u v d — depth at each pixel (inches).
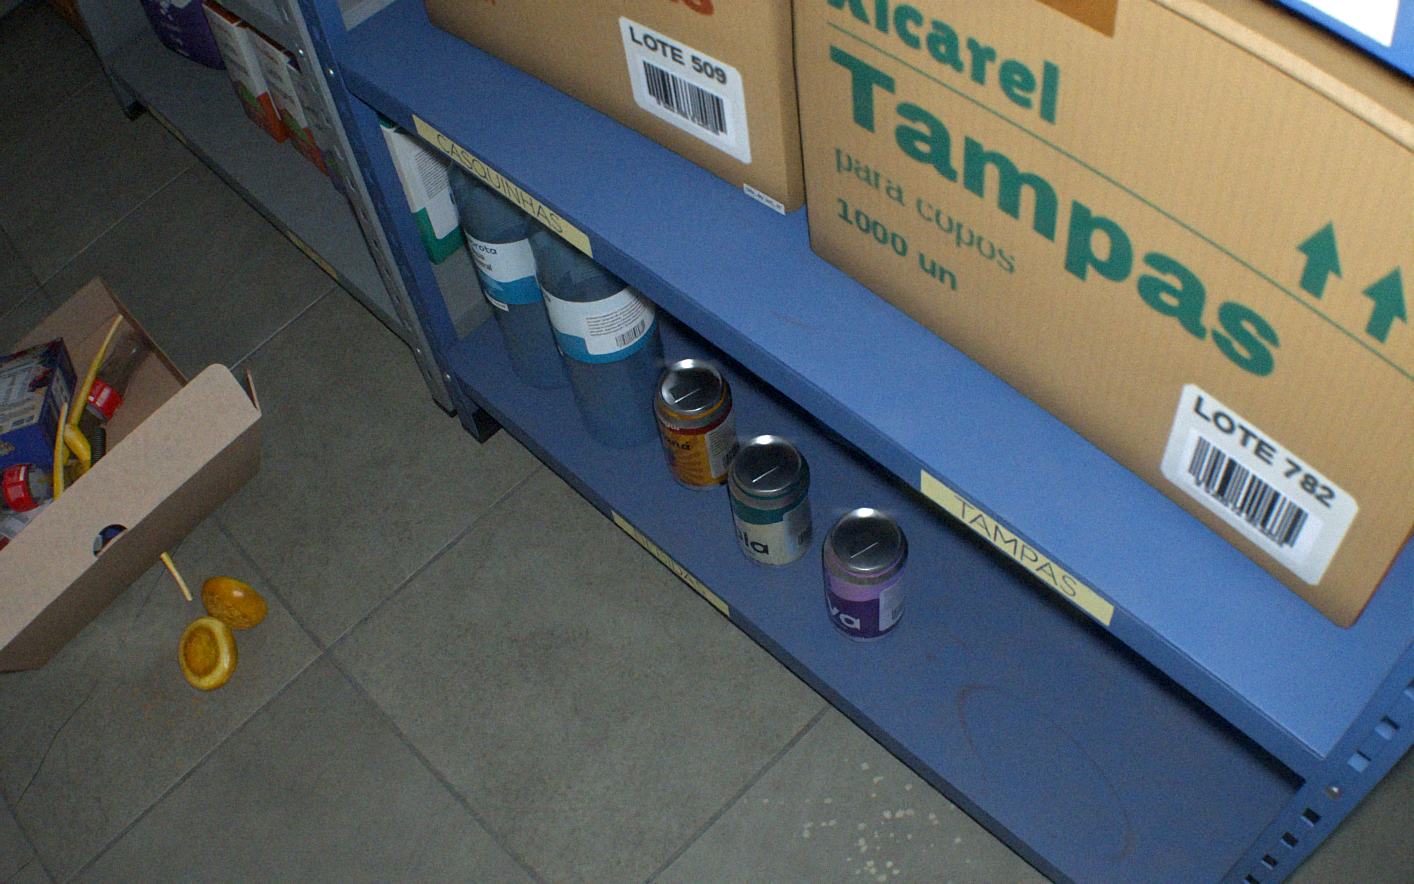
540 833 44.80
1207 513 25.30
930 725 40.60
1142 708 39.88
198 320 61.61
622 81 33.09
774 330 30.09
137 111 72.55
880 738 41.50
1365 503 21.09
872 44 24.17
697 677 47.77
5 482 48.53
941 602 43.10
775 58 28.00
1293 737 22.92
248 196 60.25
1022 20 20.63
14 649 39.34
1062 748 39.51
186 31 64.33
